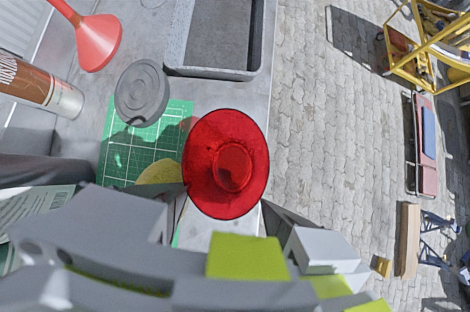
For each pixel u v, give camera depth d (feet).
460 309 3.302
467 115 4.172
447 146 3.899
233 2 0.810
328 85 3.848
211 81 0.757
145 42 0.768
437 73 4.282
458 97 4.237
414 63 3.486
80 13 0.708
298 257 0.232
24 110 0.527
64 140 0.682
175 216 0.278
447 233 3.556
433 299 3.300
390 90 3.972
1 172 0.313
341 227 3.450
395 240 3.474
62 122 0.693
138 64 0.668
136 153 0.687
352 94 3.864
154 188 0.274
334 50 3.996
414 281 3.349
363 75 3.958
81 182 0.575
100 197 0.171
